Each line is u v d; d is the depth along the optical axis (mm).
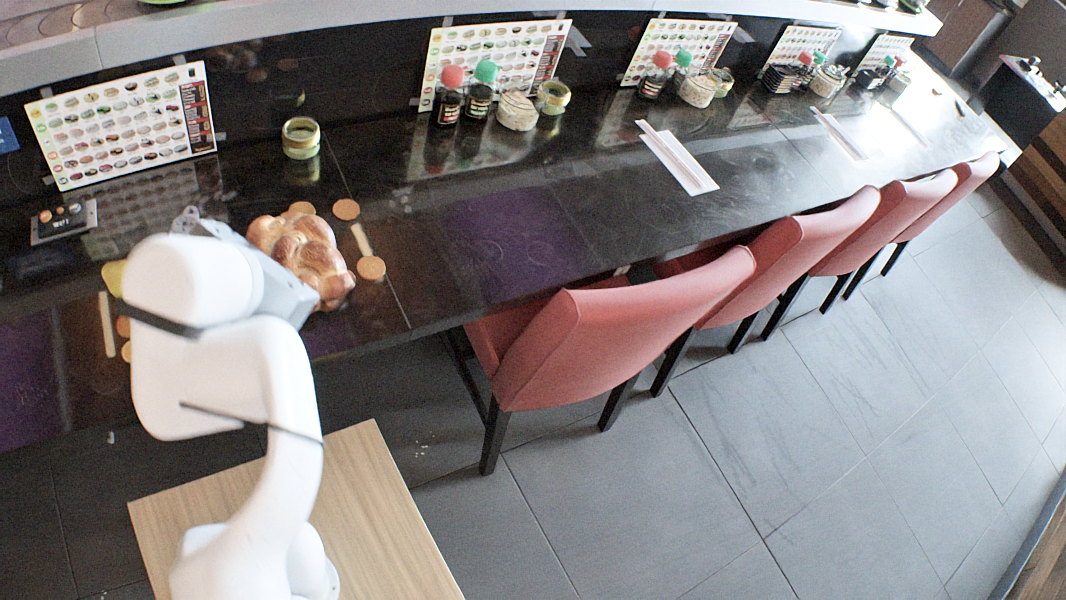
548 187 1242
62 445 731
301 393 397
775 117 1680
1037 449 2213
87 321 821
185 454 1407
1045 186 3453
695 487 1728
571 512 1599
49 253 863
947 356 2383
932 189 1533
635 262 1188
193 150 1047
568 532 1563
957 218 3147
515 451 1666
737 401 1947
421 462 1578
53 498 1221
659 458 1758
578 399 1374
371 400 1644
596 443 1740
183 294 376
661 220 1272
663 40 1441
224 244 460
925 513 1861
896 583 1670
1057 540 1679
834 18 1664
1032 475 2111
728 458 1812
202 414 384
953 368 2349
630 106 1495
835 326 2281
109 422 751
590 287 1471
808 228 1231
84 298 840
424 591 877
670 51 1491
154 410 376
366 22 1007
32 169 867
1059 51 4008
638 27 1375
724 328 2117
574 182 1271
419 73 1198
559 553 1523
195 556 329
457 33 1142
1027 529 1928
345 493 937
